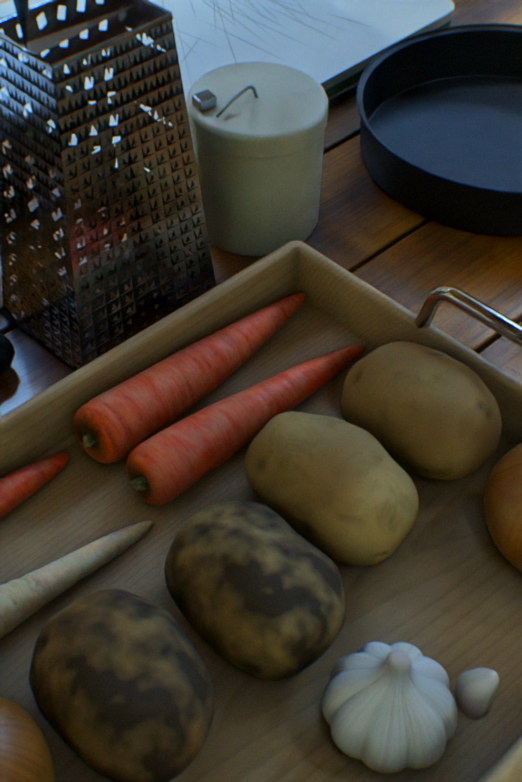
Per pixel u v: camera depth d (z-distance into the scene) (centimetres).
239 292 64.1
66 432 59.7
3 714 43.7
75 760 48.1
